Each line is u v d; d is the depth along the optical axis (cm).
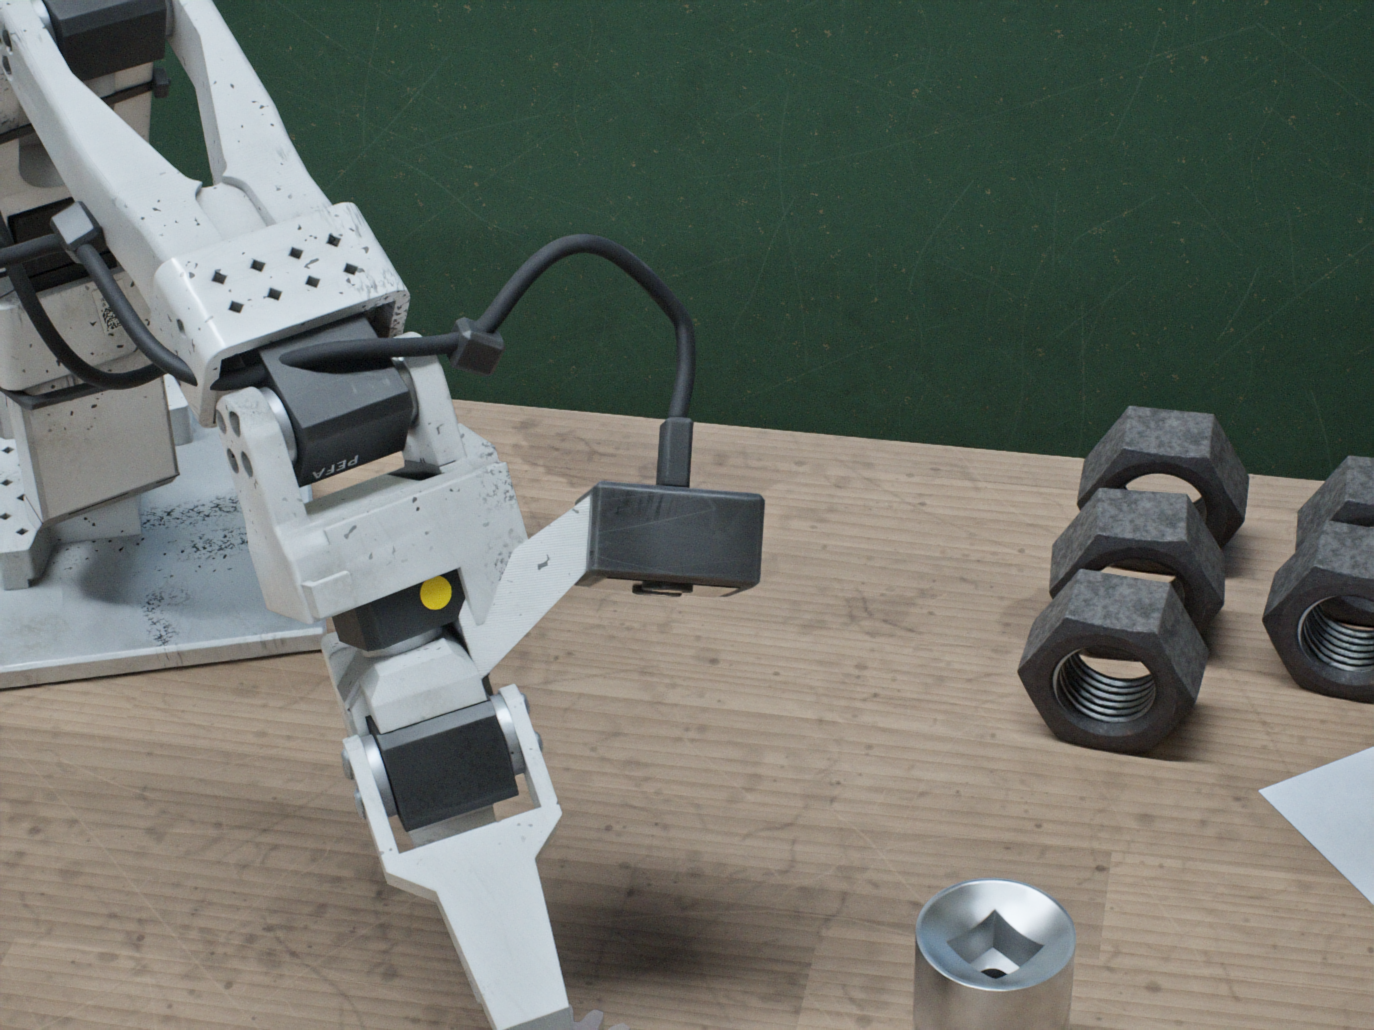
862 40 224.3
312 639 88.8
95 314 84.9
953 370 240.6
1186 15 217.6
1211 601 86.1
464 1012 76.7
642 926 79.2
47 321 79.3
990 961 73.4
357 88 236.1
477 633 69.3
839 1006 76.6
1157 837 81.5
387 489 68.8
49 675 88.0
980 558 92.2
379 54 233.7
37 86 71.5
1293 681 86.9
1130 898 79.6
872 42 224.2
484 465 69.4
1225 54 218.9
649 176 235.4
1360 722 85.3
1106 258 231.4
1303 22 216.1
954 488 95.3
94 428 87.2
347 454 68.2
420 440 69.3
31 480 87.5
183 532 93.0
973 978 71.0
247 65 72.8
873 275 236.7
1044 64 222.4
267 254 68.5
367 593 67.9
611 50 229.2
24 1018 77.0
